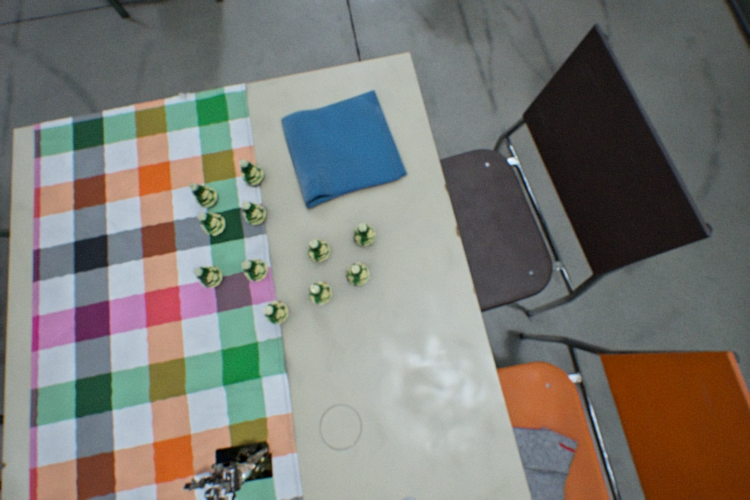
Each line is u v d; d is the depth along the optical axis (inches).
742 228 54.82
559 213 56.00
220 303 24.48
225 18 66.01
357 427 22.54
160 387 23.19
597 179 29.14
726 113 59.37
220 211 26.05
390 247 25.19
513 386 33.82
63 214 26.26
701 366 22.38
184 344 23.90
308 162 25.92
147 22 66.18
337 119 27.31
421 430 22.43
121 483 22.07
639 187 25.97
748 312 51.94
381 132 26.93
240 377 23.04
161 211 26.15
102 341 24.08
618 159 27.01
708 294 52.65
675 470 25.00
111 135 27.69
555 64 62.24
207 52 64.36
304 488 21.82
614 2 64.98
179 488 21.94
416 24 64.79
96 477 22.18
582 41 27.56
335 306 24.32
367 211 25.84
